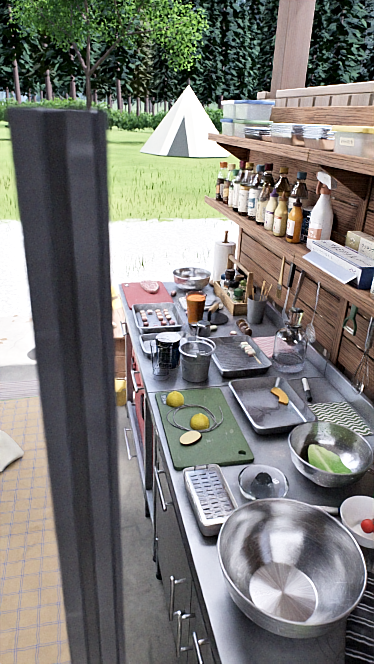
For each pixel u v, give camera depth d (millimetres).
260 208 1810
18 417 1614
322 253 1339
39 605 1006
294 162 1846
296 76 2076
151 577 1858
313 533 962
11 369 3294
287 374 1673
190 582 1159
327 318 1671
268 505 974
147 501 2042
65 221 244
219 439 1304
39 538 1163
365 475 1210
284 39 2011
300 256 1399
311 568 936
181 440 1278
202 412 1419
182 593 1283
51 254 242
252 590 900
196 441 1284
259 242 2258
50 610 997
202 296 1992
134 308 2117
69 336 272
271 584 913
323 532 948
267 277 2186
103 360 274
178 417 1391
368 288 1186
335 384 1595
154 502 1777
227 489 1101
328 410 1468
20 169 221
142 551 1967
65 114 215
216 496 1078
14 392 1757
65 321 268
